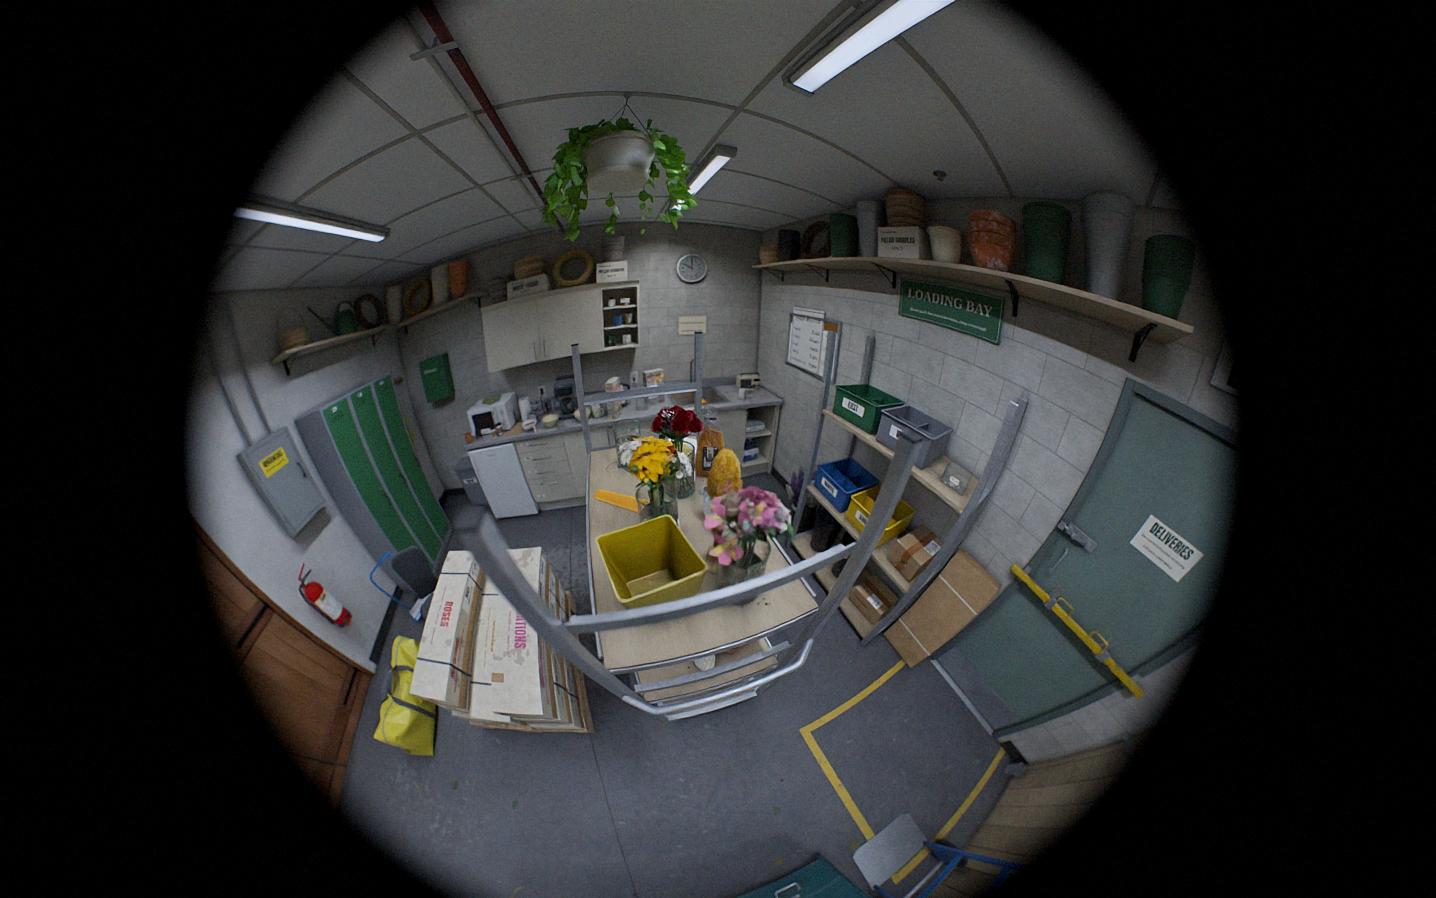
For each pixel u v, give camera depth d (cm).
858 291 159.9
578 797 43.2
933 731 61.5
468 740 46.7
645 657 46.6
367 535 84.5
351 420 72.6
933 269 86.7
